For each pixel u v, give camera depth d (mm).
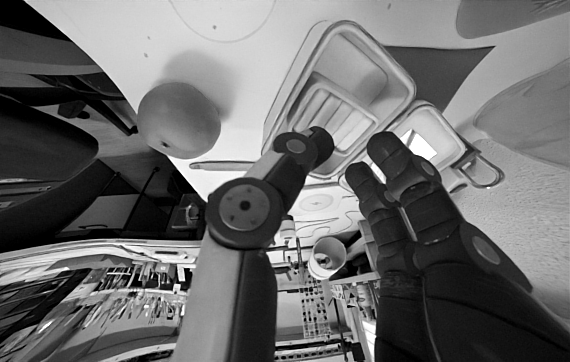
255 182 55
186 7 75
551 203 167
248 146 173
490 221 213
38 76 520
